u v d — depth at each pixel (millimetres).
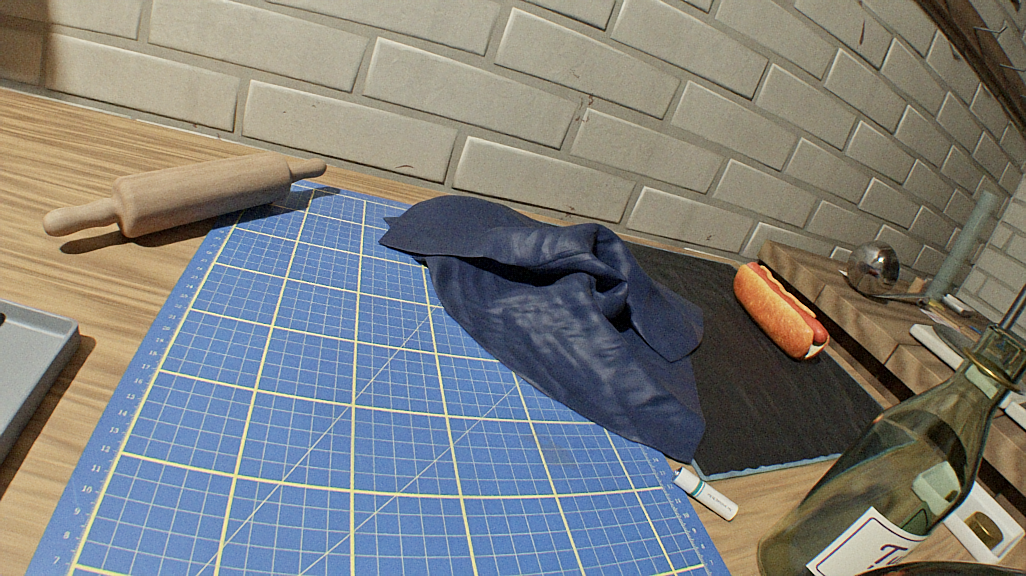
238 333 235
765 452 282
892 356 446
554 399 276
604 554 182
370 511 171
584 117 553
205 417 181
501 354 298
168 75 433
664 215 637
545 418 258
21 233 225
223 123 469
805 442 304
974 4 599
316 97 480
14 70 383
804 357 421
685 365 360
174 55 429
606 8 499
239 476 163
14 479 117
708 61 550
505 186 568
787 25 550
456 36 484
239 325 241
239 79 455
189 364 203
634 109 560
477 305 342
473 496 195
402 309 311
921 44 610
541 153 563
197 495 147
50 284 205
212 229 311
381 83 488
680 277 542
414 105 506
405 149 525
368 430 211
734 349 414
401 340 282
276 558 138
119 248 257
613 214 619
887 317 527
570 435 251
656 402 289
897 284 779
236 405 194
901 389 449
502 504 195
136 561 115
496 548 173
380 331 282
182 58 432
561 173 576
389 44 472
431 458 208
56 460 132
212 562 127
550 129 550
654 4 506
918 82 642
